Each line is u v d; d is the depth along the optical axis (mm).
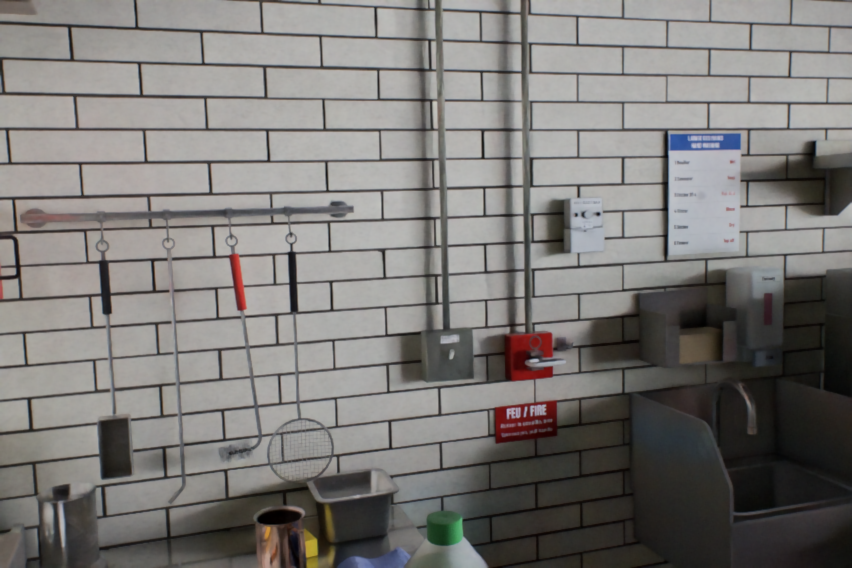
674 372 2070
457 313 1870
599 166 1951
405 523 1744
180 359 1685
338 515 1639
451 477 1901
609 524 2050
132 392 1661
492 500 1941
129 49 1602
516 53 1858
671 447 1865
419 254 1827
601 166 1953
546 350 1903
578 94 1919
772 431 2150
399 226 1807
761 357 2013
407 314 1832
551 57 1886
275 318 1742
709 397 2078
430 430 1875
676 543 1870
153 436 1683
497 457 1934
